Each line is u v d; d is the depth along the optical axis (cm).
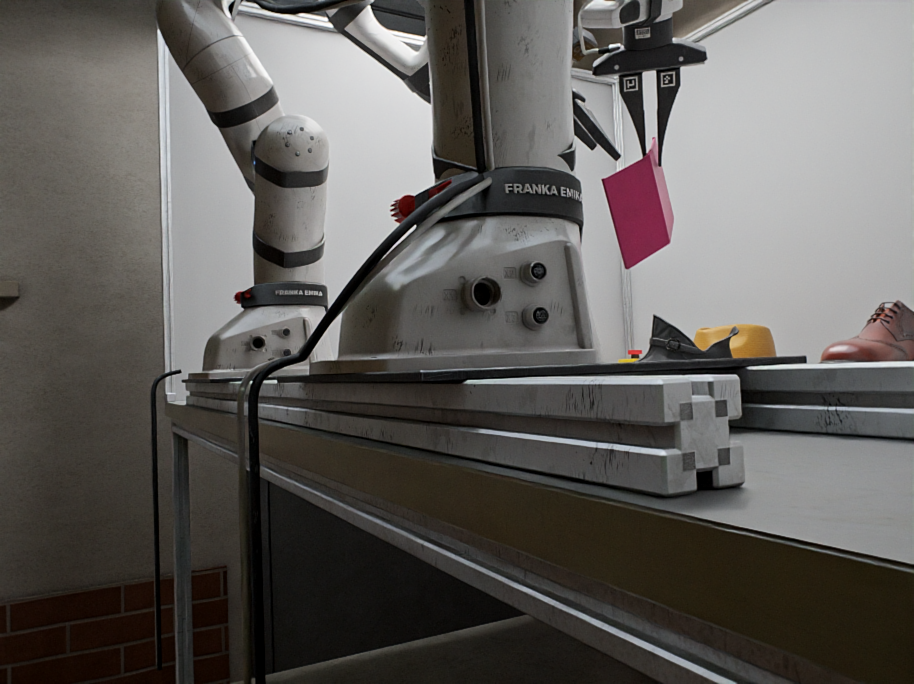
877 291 147.3
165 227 153.4
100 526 182.9
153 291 192.1
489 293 47.5
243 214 163.1
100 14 189.7
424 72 114.2
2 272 175.9
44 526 177.1
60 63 184.6
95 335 184.9
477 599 233.8
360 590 215.1
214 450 103.0
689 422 24.6
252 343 103.5
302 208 107.3
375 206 178.3
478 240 48.3
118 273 188.3
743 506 22.4
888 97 144.7
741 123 176.8
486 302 47.4
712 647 22.0
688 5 208.2
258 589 46.5
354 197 175.8
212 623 193.3
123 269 188.9
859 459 31.3
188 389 128.1
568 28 52.5
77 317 183.2
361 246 176.0
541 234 49.8
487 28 49.8
